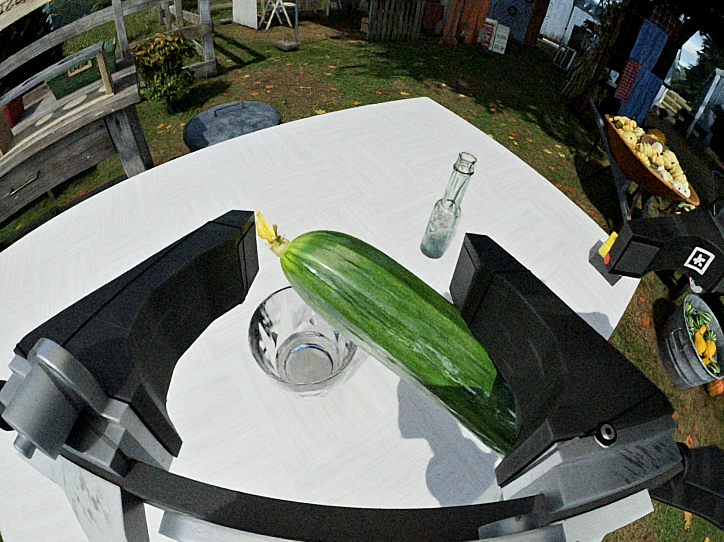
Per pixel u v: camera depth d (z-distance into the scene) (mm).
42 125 550
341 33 4140
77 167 690
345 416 311
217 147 576
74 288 351
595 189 2094
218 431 283
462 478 277
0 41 975
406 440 300
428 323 96
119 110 686
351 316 95
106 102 617
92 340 50
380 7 3474
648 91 2337
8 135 490
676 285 1552
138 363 55
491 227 508
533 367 74
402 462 286
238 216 101
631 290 462
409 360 97
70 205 1110
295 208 485
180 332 79
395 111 734
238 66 2891
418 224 491
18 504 146
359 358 352
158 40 1638
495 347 91
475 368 96
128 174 852
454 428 311
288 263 97
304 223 468
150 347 64
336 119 676
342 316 96
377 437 300
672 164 1306
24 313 307
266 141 598
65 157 638
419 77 3011
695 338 1023
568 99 3706
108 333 53
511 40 6642
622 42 2242
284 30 4157
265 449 280
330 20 4927
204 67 2501
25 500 156
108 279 370
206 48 2375
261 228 99
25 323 299
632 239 97
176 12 3088
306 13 5479
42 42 1182
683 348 1028
